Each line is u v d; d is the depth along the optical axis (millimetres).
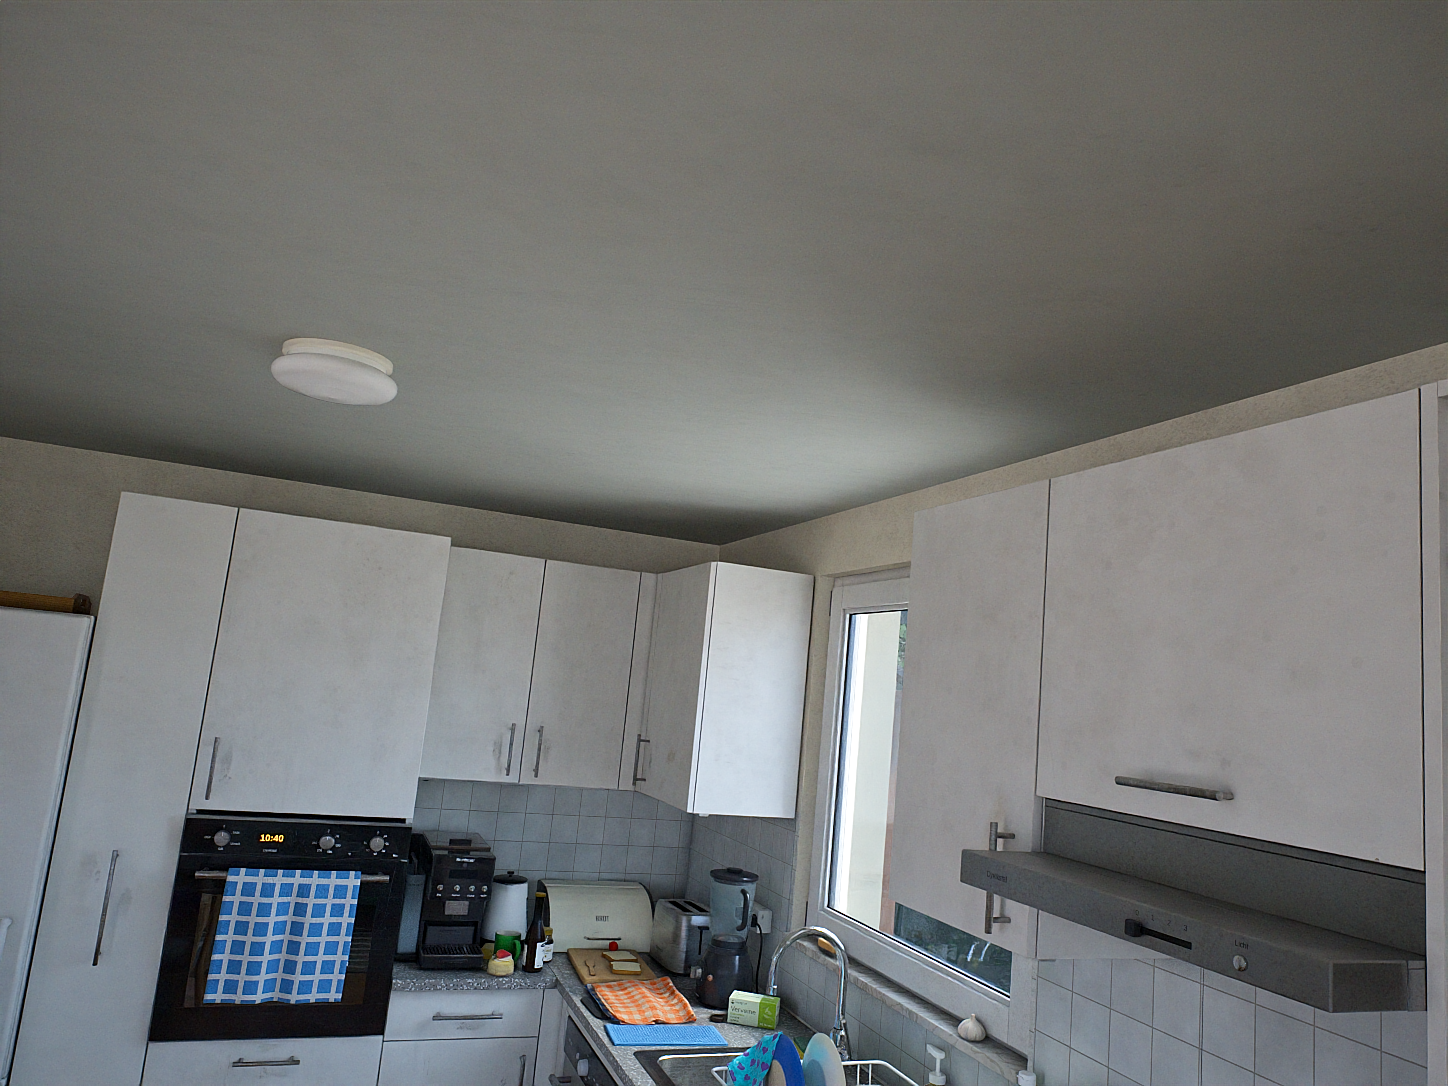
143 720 2753
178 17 968
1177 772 1316
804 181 1160
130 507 2797
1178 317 1436
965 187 1139
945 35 888
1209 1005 1629
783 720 3107
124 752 2729
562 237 1368
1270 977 1009
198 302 1769
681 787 3038
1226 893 1244
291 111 1116
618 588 3519
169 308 1816
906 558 2714
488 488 3290
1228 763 1245
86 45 1028
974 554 1807
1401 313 1354
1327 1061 1436
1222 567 1296
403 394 2243
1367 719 1089
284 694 2888
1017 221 1205
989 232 1239
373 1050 2873
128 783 2725
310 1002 2742
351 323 1802
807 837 3073
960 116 1006
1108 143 1028
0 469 3195
